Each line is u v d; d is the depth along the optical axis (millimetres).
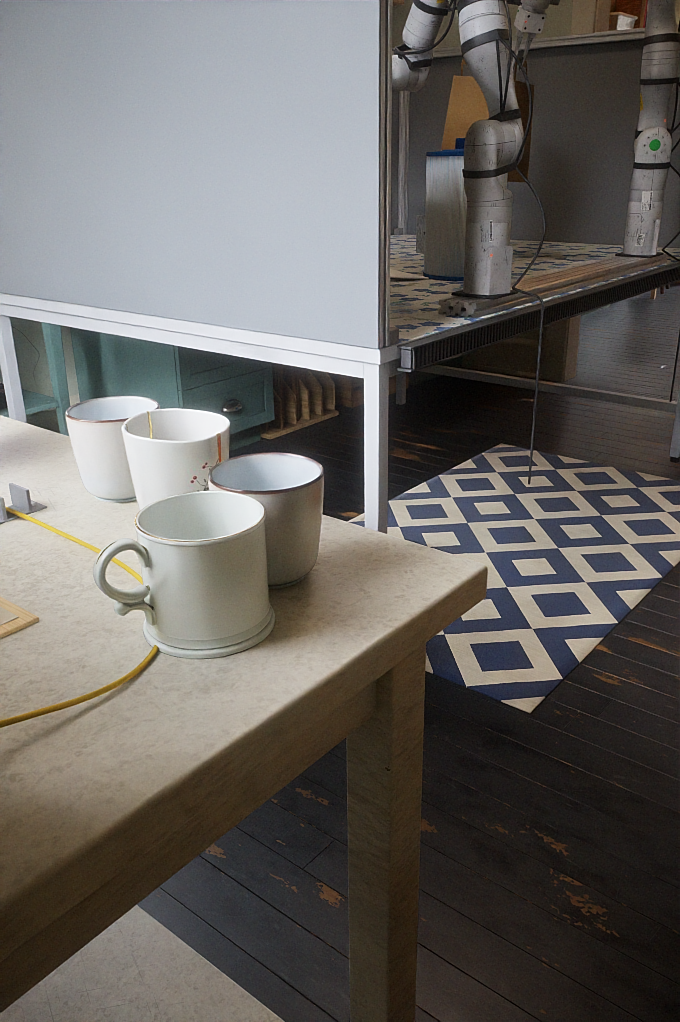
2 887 388
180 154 1595
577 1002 1134
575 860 1361
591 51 2867
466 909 1276
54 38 1710
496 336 1712
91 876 418
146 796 442
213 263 1631
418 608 622
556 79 2966
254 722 499
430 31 1755
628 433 3419
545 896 1296
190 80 1523
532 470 3020
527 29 2259
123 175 1710
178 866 548
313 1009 1130
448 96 3232
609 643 1961
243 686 533
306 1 1326
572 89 2943
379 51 1277
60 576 677
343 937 1233
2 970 453
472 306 1707
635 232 2387
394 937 799
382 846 754
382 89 1303
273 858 1374
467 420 3614
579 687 1801
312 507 628
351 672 562
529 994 1146
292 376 3483
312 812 1469
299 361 1594
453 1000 1139
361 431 3492
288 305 1546
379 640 583
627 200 2946
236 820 585
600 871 1340
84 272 1889
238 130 1490
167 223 1675
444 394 4010
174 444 675
